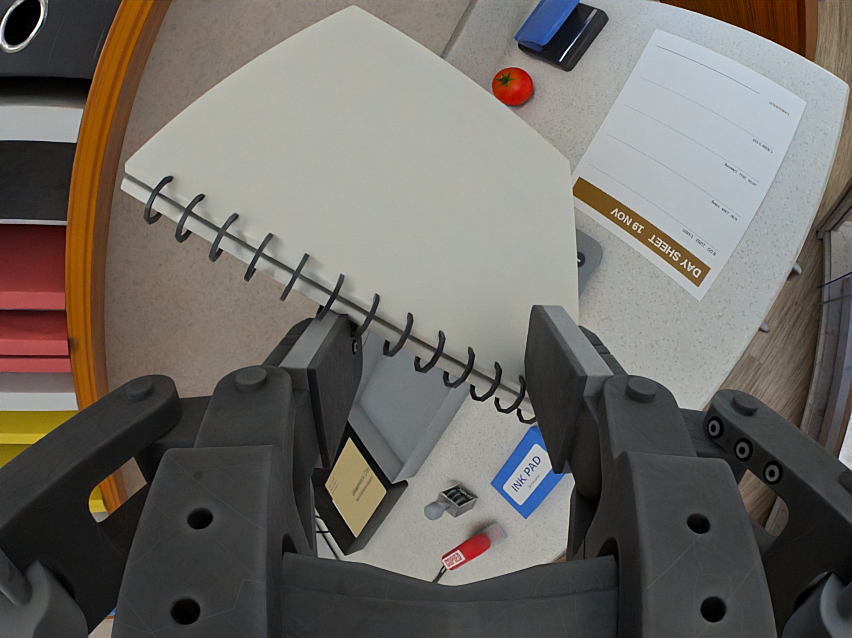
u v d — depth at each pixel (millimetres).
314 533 54
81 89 153
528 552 476
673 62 335
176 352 492
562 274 130
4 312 140
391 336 87
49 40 78
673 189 358
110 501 250
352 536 765
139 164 61
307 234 79
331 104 98
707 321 337
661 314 374
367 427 691
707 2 491
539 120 476
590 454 56
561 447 66
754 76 265
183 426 50
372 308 79
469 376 95
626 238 401
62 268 167
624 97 388
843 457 356
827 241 635
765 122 268
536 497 457
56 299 152
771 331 865
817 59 585
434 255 97
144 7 102
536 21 400
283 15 321
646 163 378
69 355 176
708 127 319
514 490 481
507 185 132
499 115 155
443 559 475
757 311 297
